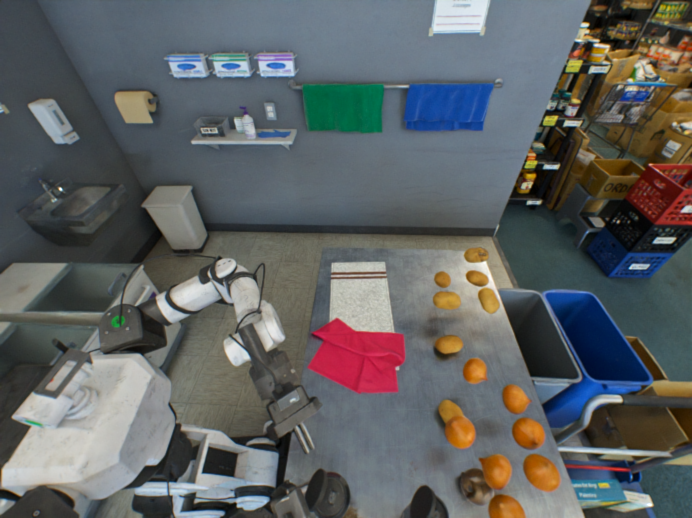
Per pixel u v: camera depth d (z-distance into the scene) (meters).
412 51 1.871
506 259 2.631
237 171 2.520
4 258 1.665
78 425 0.605
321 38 1.850
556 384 1.206
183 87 2.088
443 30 1.788
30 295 1.507
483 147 2.266
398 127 2.197
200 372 1.954
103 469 0.585
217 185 2.626
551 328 1.418
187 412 1.780
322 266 1.376
